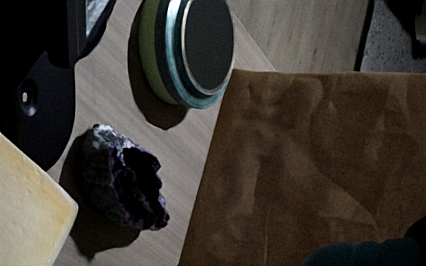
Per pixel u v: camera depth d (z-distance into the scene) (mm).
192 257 640
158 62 578
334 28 2861
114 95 570
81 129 542
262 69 748
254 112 665
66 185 533
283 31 2538
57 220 458
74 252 542
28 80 475
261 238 610
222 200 646
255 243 611
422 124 570
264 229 612
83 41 433
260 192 629
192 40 583
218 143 673
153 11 582
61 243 458
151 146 609
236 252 618
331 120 617
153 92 608
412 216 546
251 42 729
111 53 565
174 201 638
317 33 2746
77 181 542
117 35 570
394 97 592
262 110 661
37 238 450
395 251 96
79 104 540
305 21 2665
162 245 627
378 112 595
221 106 688
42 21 478
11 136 478
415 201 549
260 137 650
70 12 408
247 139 657
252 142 653
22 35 465
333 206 584
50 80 490
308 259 102
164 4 574
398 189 560
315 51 2740
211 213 648
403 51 3471
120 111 576
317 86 638
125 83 580
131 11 582
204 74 598
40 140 491
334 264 98
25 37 467
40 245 451
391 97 593
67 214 462
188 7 576
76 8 413
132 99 587
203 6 593
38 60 479
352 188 581
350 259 98
